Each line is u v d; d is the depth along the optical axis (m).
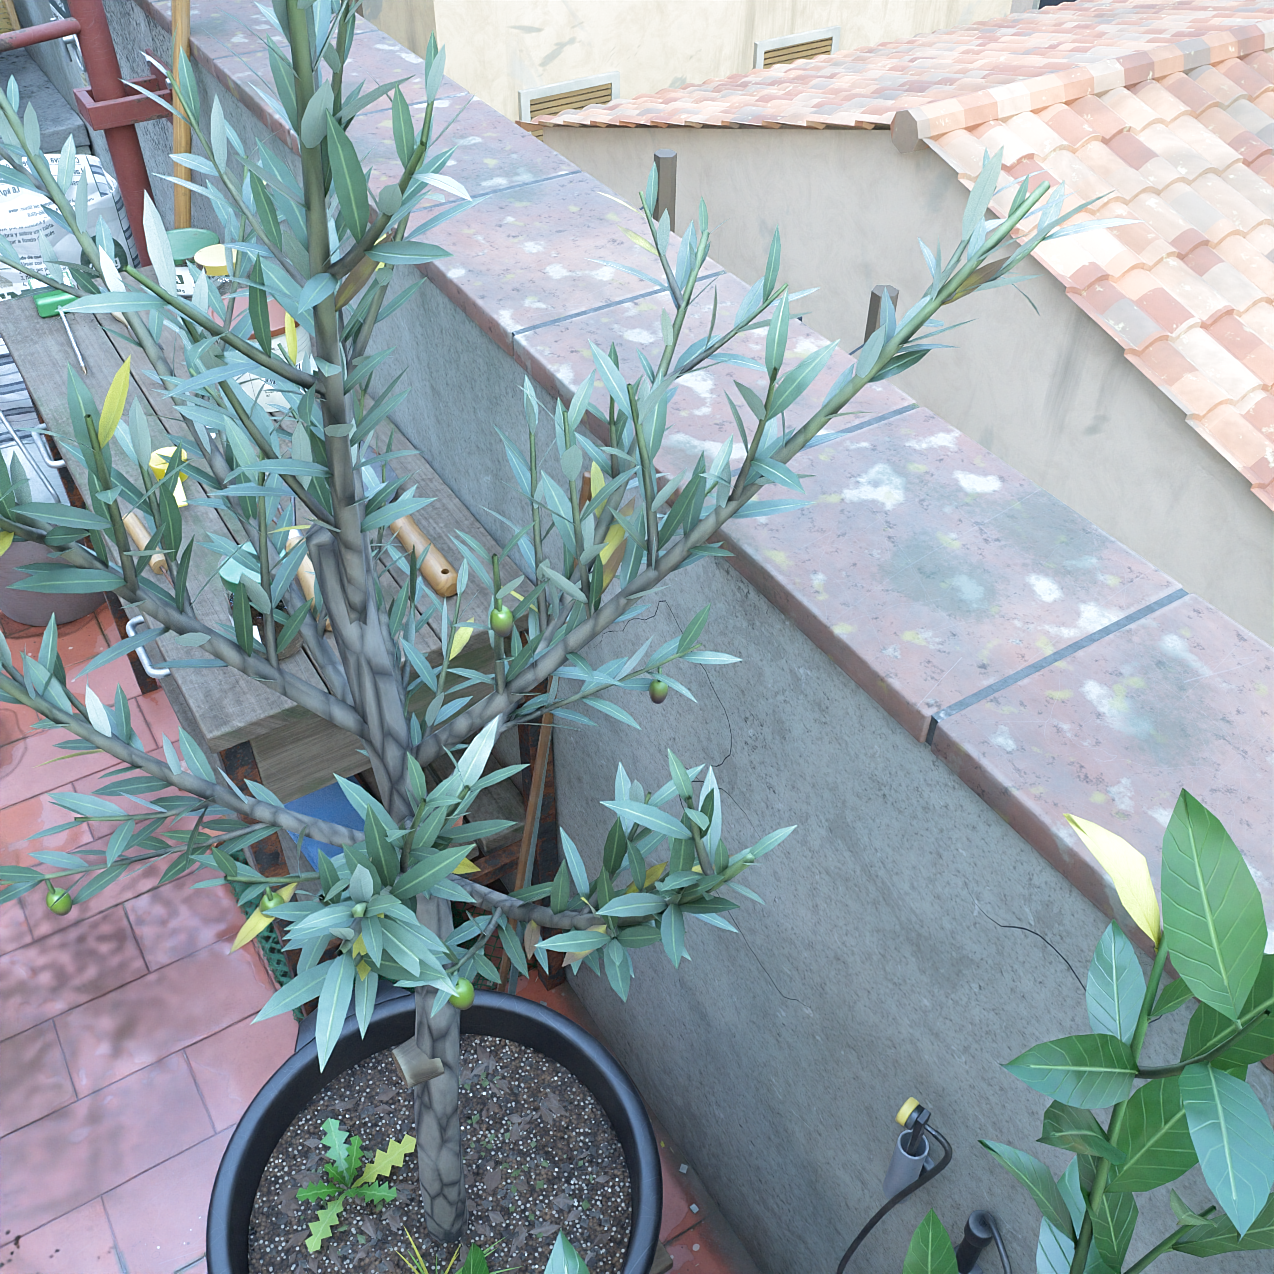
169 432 1.531
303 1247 1.161
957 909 0.854
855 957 1.007
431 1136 0.992
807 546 0.915
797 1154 1.277
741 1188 1.478
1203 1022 0.347
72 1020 1.780
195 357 0.436
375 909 0.419
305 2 0.393
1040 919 0.776
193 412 0.686
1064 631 0.850
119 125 1.897
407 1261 1.124
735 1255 1.554
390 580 1.329
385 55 1.679
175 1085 1.710
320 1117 1.251
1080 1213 0.458
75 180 2.425
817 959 1.068
